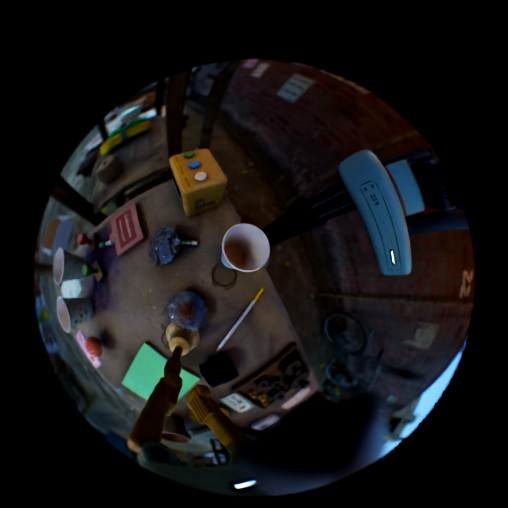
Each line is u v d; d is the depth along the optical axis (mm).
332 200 306
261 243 221
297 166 899
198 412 64
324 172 743
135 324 196
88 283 130
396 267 130
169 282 237
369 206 113
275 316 338
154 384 186
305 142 635
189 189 157
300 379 319
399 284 615
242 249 286
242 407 291
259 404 303
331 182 760
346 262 1087
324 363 1758
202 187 168
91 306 128
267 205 1291
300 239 1462
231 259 286
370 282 911
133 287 199
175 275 242
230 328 289
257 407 316
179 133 115
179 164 143
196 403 73
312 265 1536
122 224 167
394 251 119
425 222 82
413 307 493
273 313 335
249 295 309
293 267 1412
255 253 245
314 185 858
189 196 171
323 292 1530
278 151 907
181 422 175
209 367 227
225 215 285
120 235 167
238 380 292
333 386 1633
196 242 248
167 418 162
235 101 489
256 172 1243
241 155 1161
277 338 341
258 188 1250
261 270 322
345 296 1203
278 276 1330
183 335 210
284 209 1378
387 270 152
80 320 77
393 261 129
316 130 463
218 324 278
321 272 1466
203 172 156
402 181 61
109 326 159
